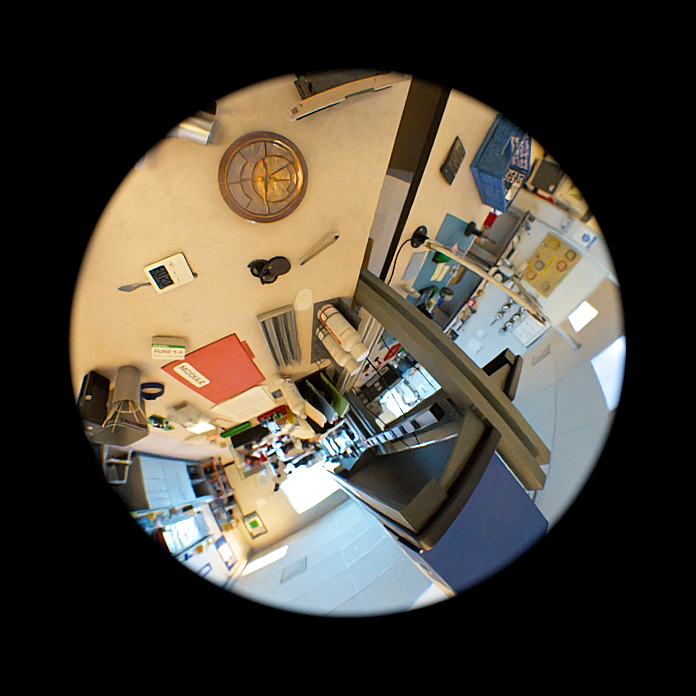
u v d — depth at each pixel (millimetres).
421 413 444
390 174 689
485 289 2386
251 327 415
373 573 981
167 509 1128
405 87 133
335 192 279
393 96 146
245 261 287
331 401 847
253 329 424
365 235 409
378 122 187
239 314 364
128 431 251
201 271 244
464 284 2670
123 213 100
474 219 636
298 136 165
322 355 754
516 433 319
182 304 256
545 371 2033
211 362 397
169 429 444
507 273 1988
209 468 2711
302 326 538
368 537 1724
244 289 329
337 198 292
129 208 102
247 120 114
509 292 382
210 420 584
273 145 156
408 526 186
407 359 2550
